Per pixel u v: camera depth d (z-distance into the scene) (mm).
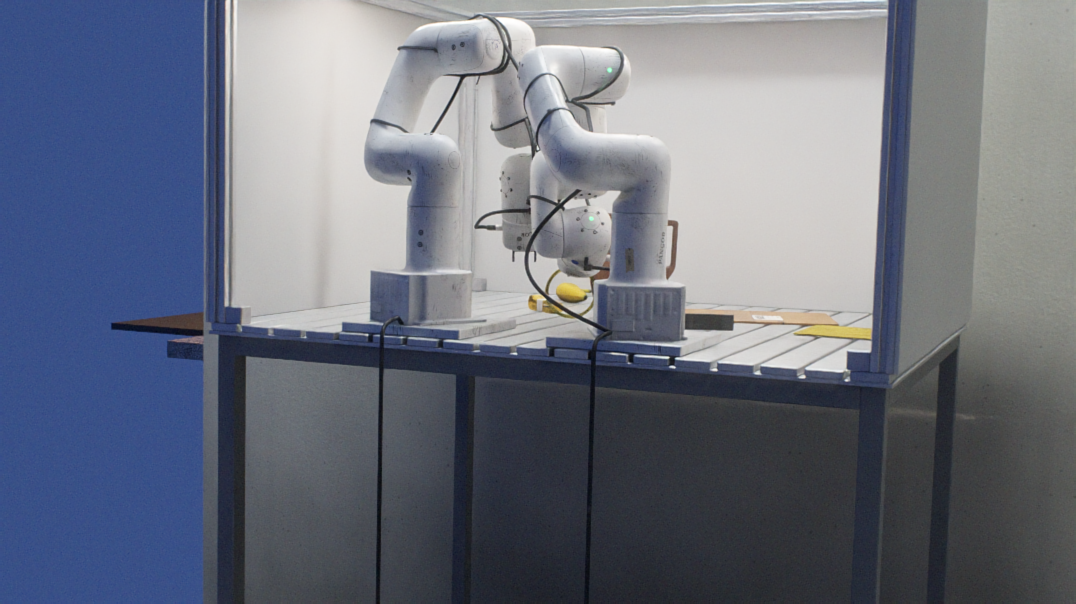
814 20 2544
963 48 2105
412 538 3203
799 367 1728
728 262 2645
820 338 2075
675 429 2916
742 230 2629
